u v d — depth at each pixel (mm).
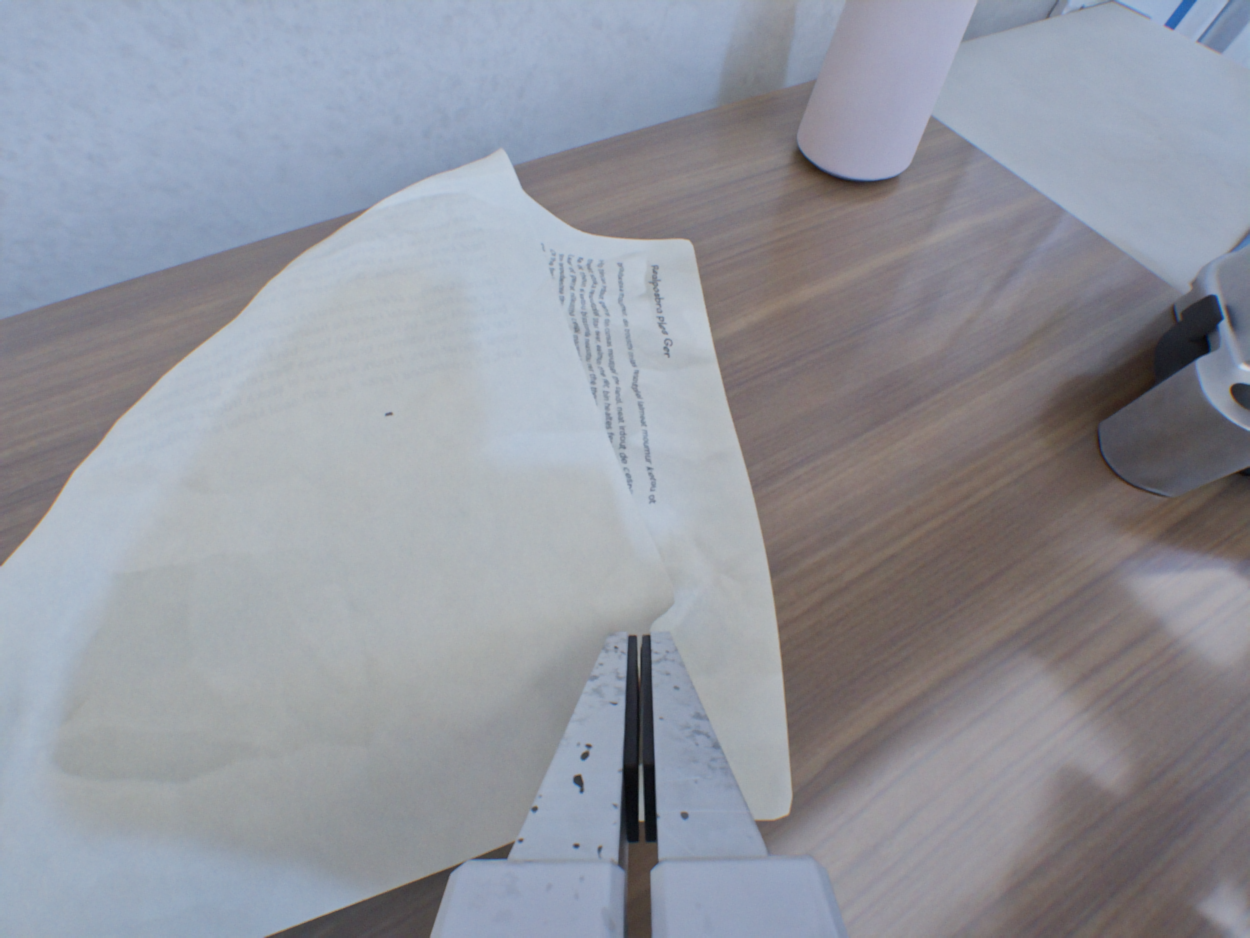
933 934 114
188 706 107
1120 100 297
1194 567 158
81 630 103
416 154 240
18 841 99
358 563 117
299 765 109
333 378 121
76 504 108
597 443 139
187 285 202
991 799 127
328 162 225
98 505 107
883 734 133
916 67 200
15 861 99
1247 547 161
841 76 213
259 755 108
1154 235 238
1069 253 226
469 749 113
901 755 131
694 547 144
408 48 207
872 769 130
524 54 229
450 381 129
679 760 75
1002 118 283
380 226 137
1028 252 226
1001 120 282
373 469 119
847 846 122
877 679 140
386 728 112
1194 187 258
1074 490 169
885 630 146
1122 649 145
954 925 115
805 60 304
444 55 215
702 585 139
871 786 128
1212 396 143
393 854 107
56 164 182
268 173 217
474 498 126
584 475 136
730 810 66
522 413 134
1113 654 145
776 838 122
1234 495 170
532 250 143
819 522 161
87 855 102
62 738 101
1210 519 166
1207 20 469
